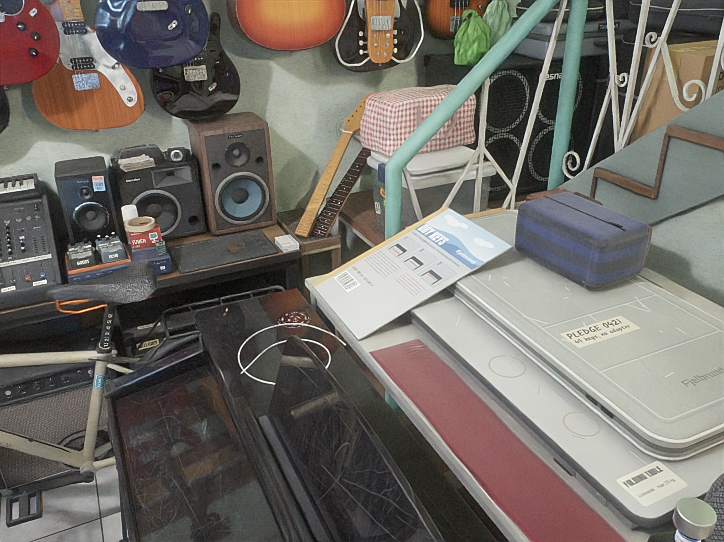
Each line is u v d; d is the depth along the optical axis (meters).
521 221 1.420
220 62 2.143
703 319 1.194
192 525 1.078
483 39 2.301
